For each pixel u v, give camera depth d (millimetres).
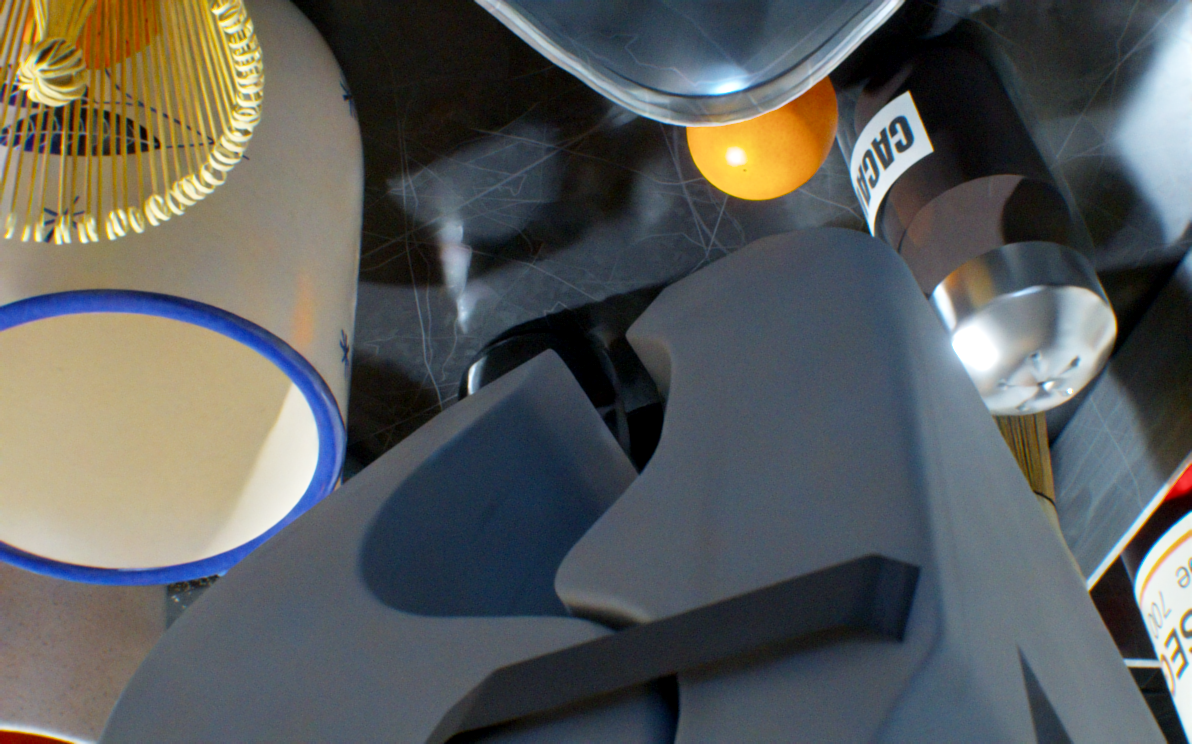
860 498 93
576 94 364
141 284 260
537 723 91
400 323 407
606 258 401
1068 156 397
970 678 78
